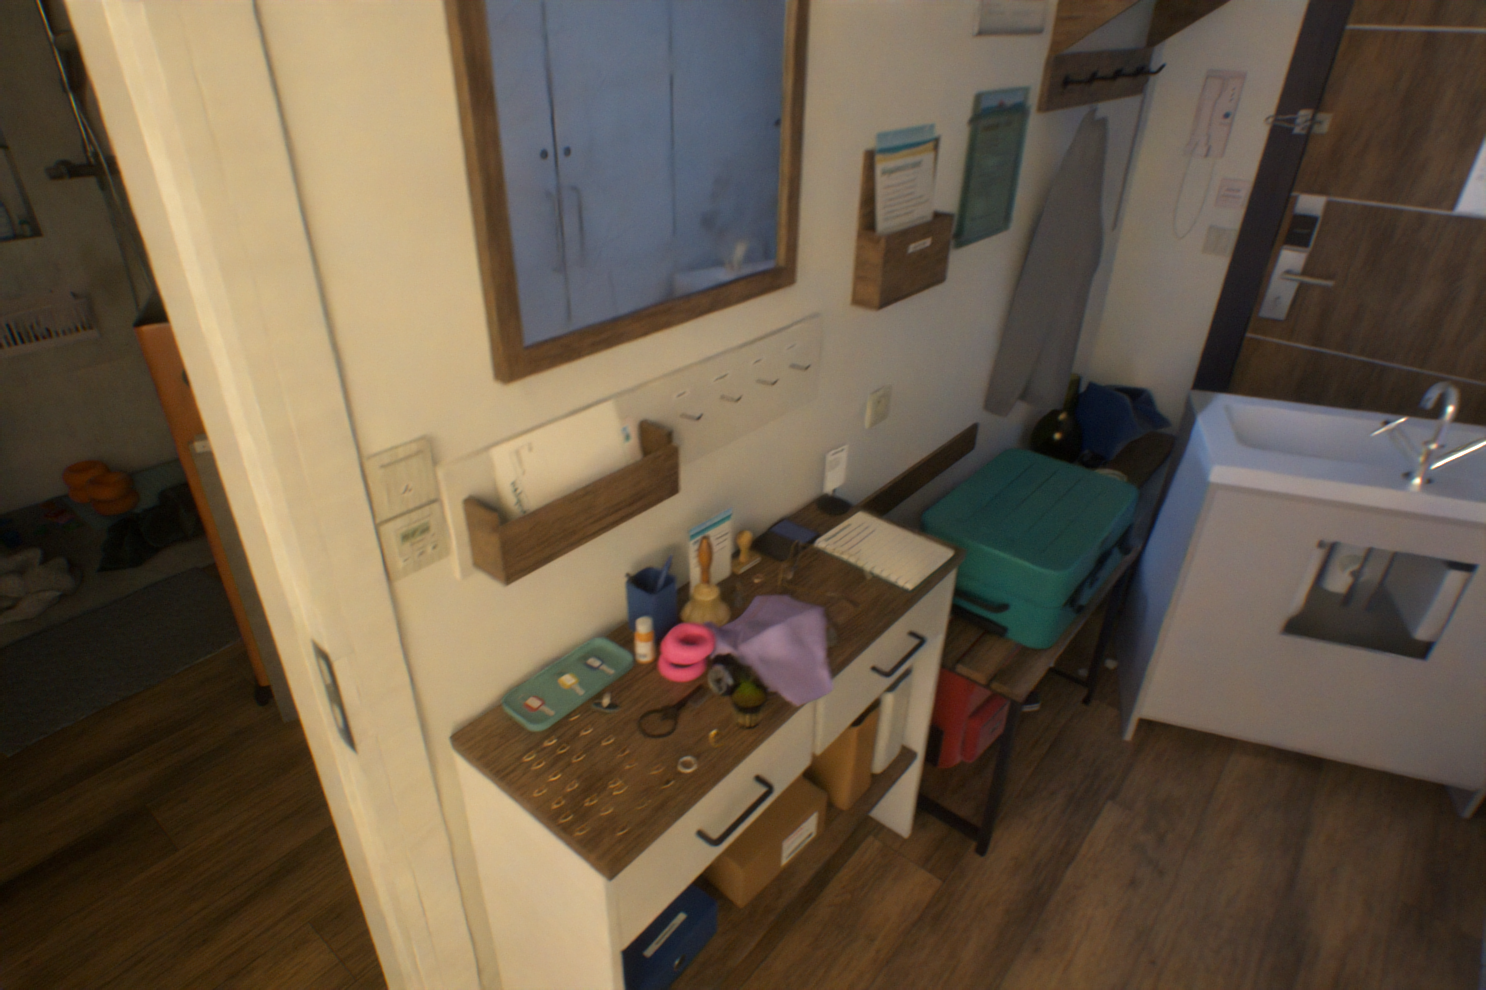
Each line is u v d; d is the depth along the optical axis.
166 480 3.462
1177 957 1.792
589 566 1.326
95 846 1.982
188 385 1.933
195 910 1.848
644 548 1.417
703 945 1.498
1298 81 2.354
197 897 1.874
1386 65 2.226
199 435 1.921
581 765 1.155
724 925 1.537
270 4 0.750
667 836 1.126
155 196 0.776
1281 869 1.980
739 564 1.543
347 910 1.853
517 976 1.416
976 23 1.660
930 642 1.686
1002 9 1.712
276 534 0.953
